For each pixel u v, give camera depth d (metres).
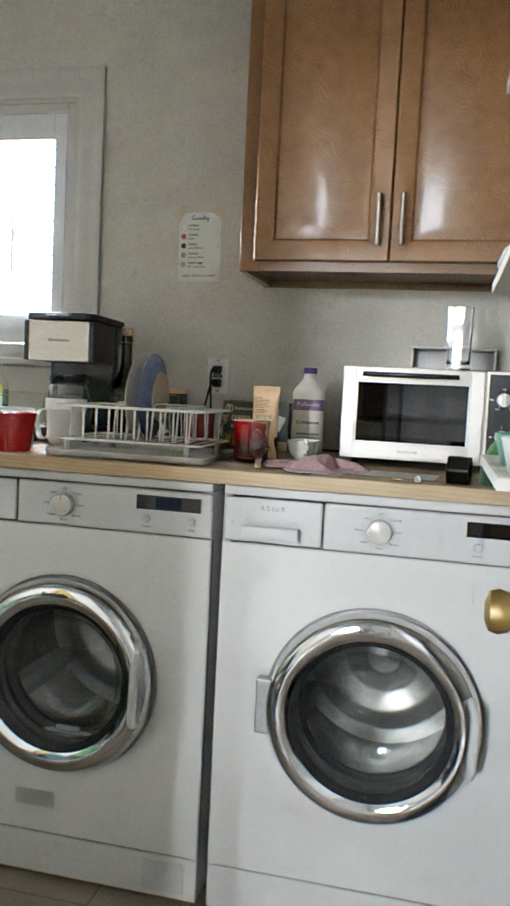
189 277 2.496
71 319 2.103
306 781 1.651
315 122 2.034
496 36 1.923
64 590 1.753
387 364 2.377
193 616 1.734
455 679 1.569
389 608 1.635
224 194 2.457
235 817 1.742
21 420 1.780
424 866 1.653
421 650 1.579
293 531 1.641
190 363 2.517
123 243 2.542
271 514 1.676
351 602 1.652
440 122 1.965
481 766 1.613
